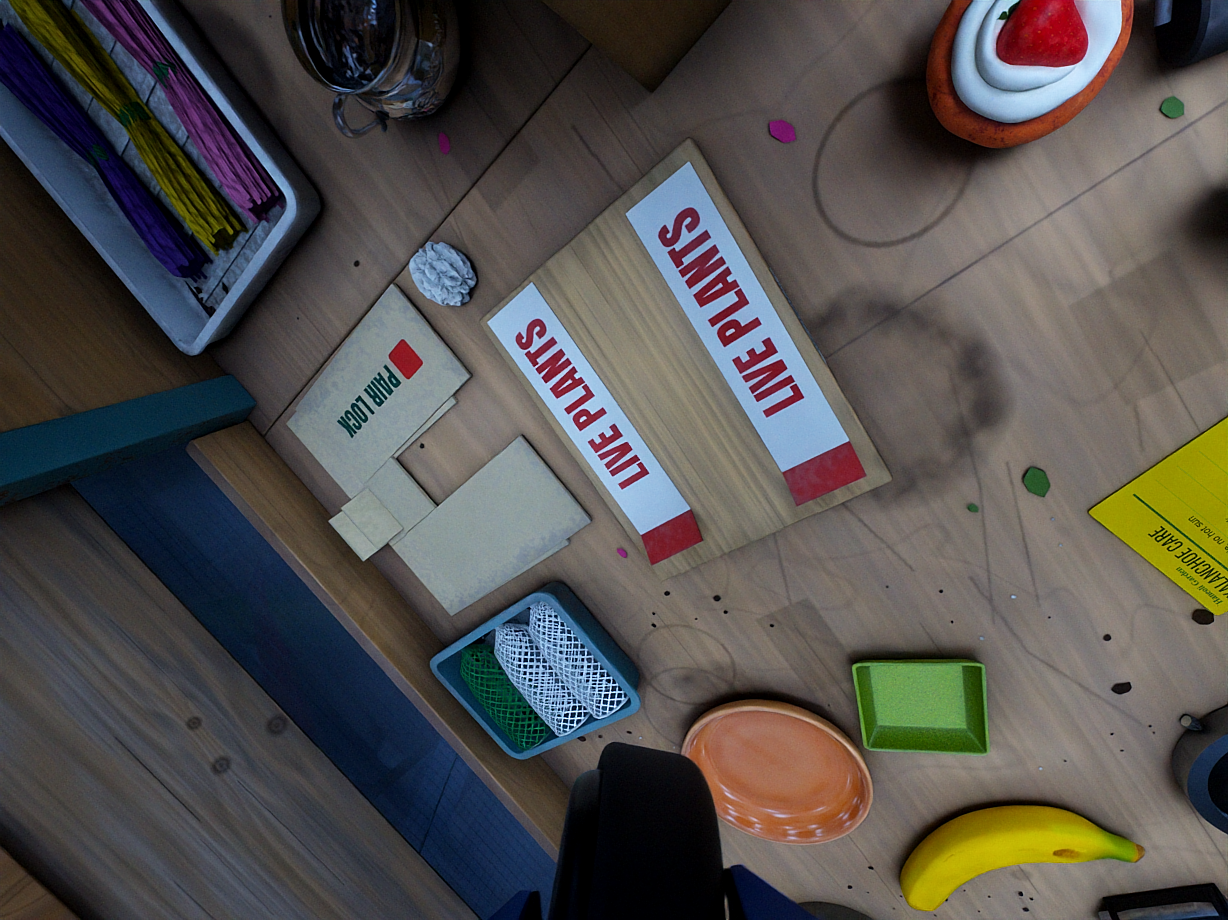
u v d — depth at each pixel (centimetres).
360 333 46.1
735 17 31.1
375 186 41.5
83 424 42.0
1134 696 39.1
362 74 37.1
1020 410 34.4
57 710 39.1
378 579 57.3
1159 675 38.0
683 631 49.0
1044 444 34.7
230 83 40.6
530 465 46.1
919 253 32.8
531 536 49.0
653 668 51.7
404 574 57.0
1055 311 31.9
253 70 40.9
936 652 42.4
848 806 48.8
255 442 54.5
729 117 33.0
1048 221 30.4
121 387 45.8
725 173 34.2
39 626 40.5
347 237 43.9
